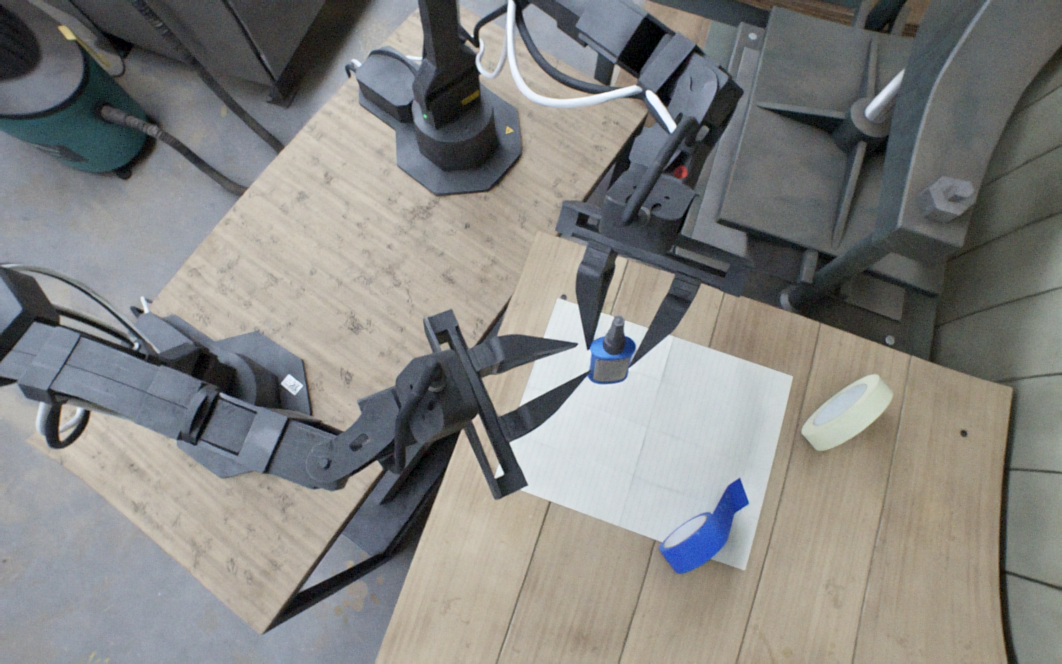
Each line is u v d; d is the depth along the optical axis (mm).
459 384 325
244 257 854
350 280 845
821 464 704
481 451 390
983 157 541
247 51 1569
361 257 854
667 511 689
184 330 816
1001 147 978
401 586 1505
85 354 380
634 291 760
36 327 379
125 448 782
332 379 808
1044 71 996
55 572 1511
